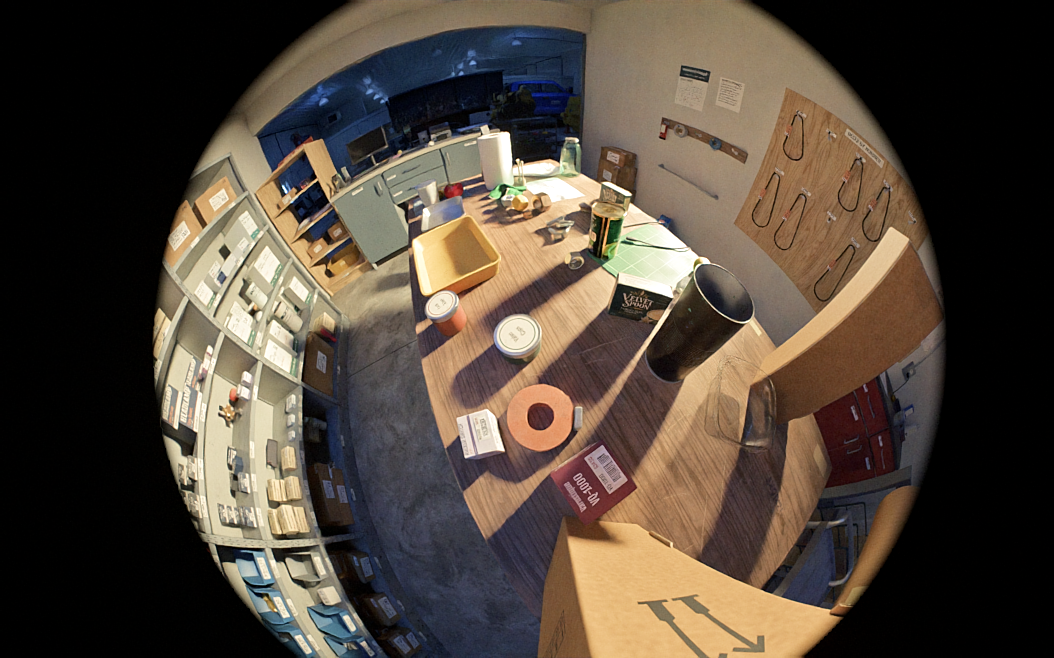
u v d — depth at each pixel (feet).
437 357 1.350
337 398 3.680
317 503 1.969
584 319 1.468
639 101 4.003
